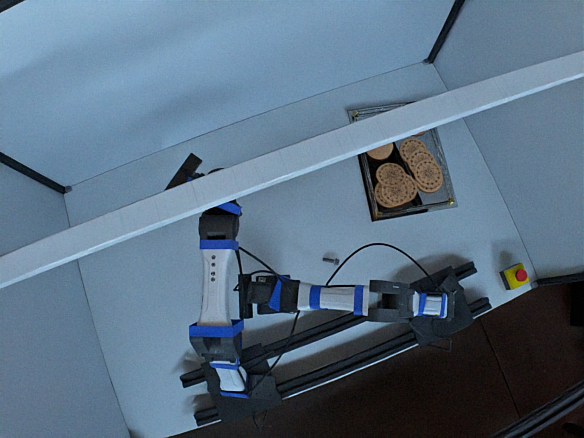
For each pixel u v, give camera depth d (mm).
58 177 1250
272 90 1277
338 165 1349
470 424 1785
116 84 950
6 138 942
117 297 1249
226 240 814
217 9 846
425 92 1415
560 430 1750
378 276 1258
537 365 1845
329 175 1341
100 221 453
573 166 922
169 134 1292
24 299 911
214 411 1125
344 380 1857
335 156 469
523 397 1807
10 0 571
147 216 454
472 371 1851
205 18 859
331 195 1324
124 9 738
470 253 1271
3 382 716
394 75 1433
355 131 476
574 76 499
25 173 1106
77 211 1322
